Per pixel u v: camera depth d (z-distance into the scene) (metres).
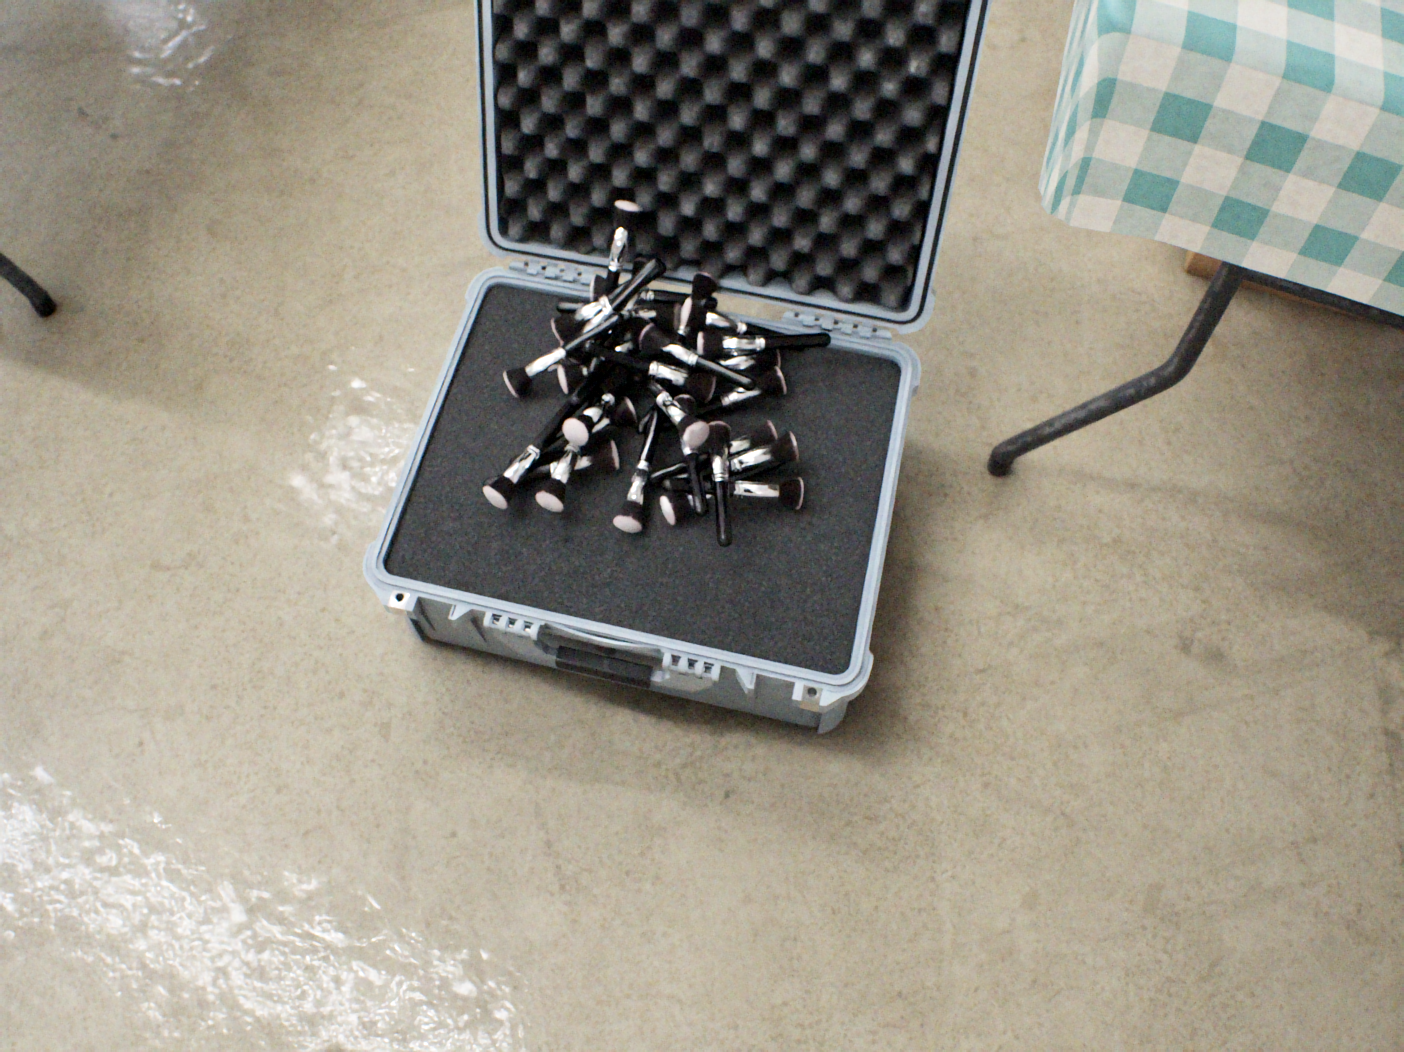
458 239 1.533
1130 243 1.528
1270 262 0.756
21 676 1.270
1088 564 1.324
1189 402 1.418
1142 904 1.158
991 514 1.352
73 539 1.345
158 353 1.461
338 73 1.679
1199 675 1.264
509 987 1.130
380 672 1.272
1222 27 0.648
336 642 1.288
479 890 1.171
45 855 1.181
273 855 1.185
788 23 1.060
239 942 1.146
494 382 1.249
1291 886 1.162
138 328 1.480
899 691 1.260
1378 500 1.359
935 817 1.201
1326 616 1.293
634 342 1.232
